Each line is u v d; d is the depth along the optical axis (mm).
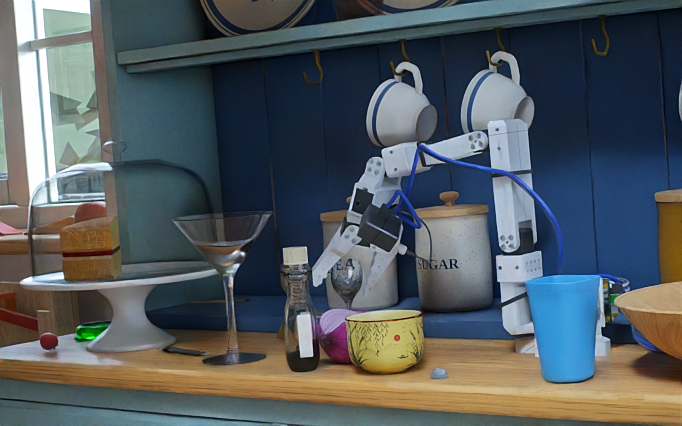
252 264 2199
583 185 1836
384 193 1655
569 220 1853
